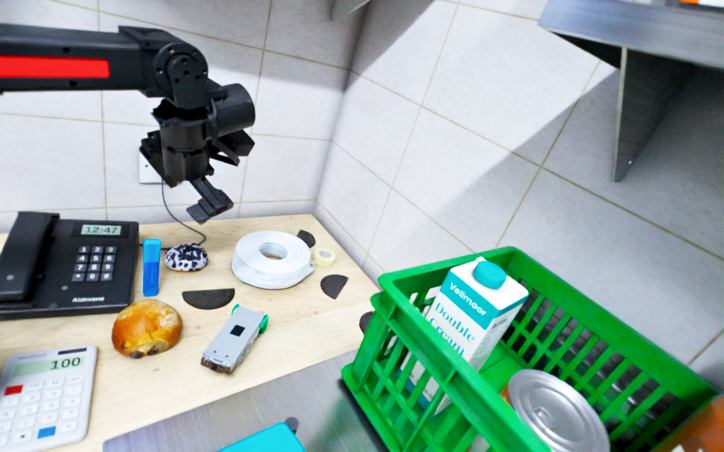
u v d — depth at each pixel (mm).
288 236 901
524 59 606
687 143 454
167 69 396
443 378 347
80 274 639
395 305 385
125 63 369
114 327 576
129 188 822
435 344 343
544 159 592
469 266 422
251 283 781
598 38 304
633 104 391
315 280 875
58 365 519
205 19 729
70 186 755
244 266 781
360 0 778
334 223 1082
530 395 382
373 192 933
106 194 802
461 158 717
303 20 836
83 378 513
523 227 628
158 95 406
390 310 404
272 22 801
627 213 508
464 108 703
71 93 675
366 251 972
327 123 1023
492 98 656
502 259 566
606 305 537
